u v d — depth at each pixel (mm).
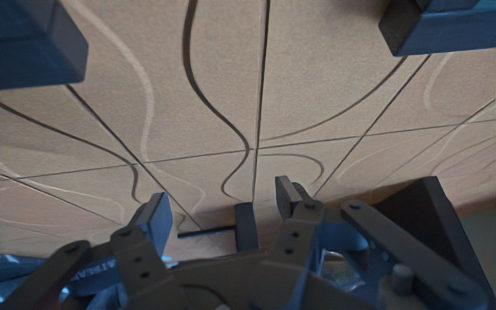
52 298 82
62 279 87
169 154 214
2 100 133
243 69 140
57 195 255
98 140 180
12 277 526
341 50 139
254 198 377
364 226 98
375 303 619
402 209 471
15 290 82
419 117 224
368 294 650
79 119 156
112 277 105
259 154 242
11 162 188
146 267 80
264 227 623
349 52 141
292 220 97
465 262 362
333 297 70
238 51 128
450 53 155
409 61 155
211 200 352
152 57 124
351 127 222
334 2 112
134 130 176
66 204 281
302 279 71
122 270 79
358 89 173
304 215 109
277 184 152
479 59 164
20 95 132
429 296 70
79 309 97
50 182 227
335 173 330
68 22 96
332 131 223
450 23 103
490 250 1151
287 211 132
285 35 124
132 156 208
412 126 239
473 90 197
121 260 84
